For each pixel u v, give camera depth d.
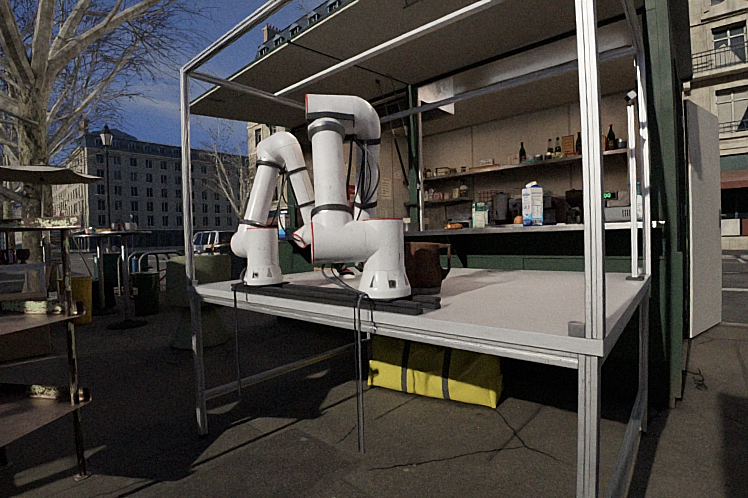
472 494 1.327
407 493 1.347
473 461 1.530
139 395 2.287
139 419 1.965
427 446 1.658
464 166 5.126
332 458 1.586
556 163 4.206
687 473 1.358
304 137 4.178
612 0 1.838
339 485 1.404
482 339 0.820
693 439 1.584
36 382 2.504
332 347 3.263
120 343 3.529
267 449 1.666
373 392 2.276
